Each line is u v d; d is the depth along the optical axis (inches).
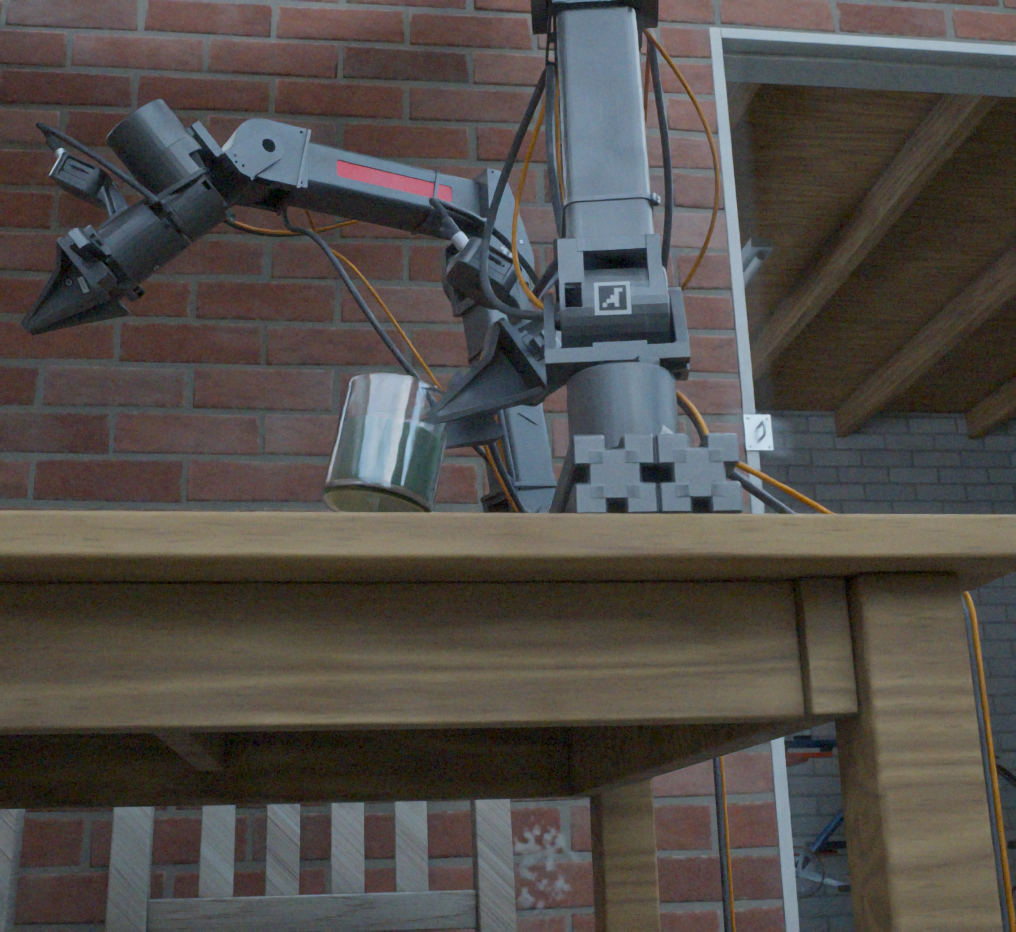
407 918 63.86
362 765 50.37
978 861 24.65
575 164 32.30
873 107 136.82
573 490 25.09
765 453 224.86
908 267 174.22
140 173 45.92
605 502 25.01
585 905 76.41
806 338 196.80
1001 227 163.86
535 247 88.99
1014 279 167.85
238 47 90.52
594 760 46.66
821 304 172.88
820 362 206.43
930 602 26.10
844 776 26.58
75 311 45.71
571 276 30.60
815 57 98.56
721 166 92.74
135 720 24.19
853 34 97.84
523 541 24.24
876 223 151.47
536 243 89.09
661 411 28.88
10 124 86.54
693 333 88.60
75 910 72.67
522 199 89.92
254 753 49.98
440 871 75.98
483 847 65.41
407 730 51.00
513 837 77.06
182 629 24.80
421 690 25.05
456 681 25.18
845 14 98.19
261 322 84.79
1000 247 169.26
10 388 81.21
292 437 82.62
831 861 205.39
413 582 25.68
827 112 137.51
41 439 80.47
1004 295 171.84
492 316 51.21
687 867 77.81
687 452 25.39
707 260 90.26
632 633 25.92
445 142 90.46
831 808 207.91
